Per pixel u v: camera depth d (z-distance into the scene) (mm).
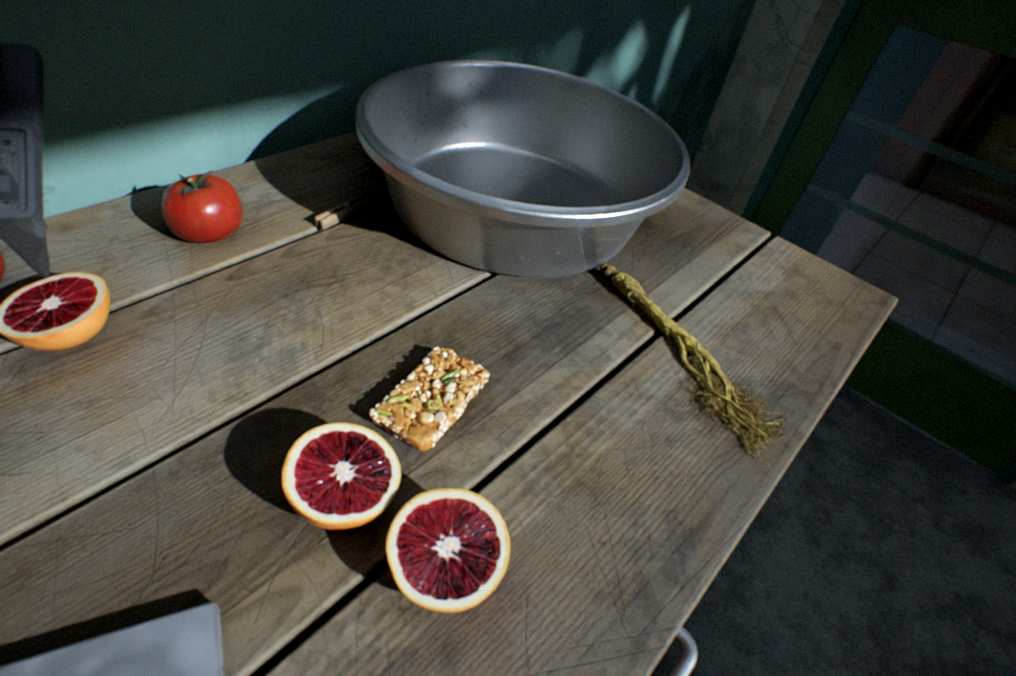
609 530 399
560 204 691
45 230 301
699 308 592
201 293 503
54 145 535
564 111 740
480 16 829
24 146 293
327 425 383
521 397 472
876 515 1454
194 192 521
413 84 671
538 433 459
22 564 330
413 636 332
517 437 443
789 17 1454
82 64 517
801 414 505
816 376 544
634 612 361
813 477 1510
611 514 408
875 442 1632
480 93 729
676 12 1224
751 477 449
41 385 414
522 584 363
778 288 639
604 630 350
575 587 367
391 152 518
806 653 1183
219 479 383
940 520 1472
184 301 493
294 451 364
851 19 1379
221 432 408
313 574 349
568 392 484
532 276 578
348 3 670
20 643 303
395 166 509
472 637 337
